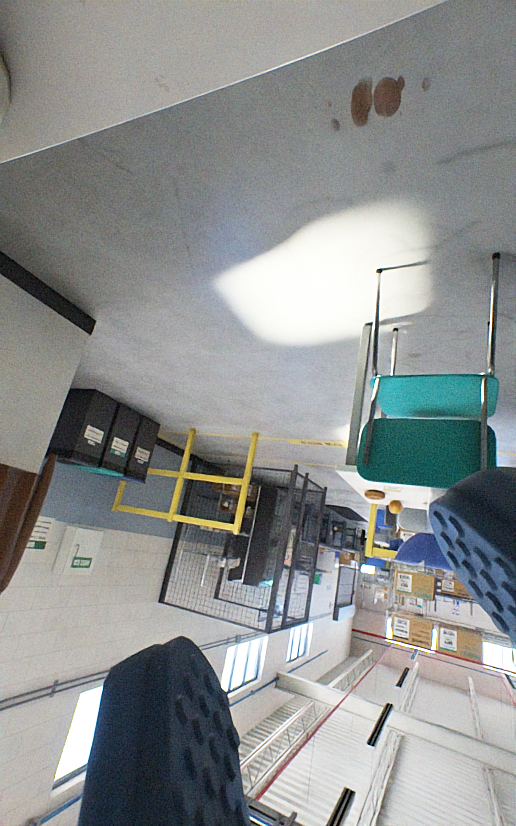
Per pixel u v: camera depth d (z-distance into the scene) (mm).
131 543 4887
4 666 3558
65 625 4087
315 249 1530
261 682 8439
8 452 1977
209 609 6519
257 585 6431
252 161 1224
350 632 15893
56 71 179
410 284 1620
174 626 5703
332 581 13203
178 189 1375
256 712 8267
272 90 1026
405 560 3218
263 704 8570
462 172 1140
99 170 1360
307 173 1229
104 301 2184
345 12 142
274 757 7224
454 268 1493
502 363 2058
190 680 51
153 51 164
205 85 172
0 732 3569
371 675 13581
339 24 146
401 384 1468
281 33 151
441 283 1581
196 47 160
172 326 2318
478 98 967
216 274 1786
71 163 1354
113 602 4655
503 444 3195
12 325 1974
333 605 13428
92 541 4144
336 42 150
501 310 1669
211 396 3355
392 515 6421
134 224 1575
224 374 2858
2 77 176
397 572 4542
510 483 52
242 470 6517
